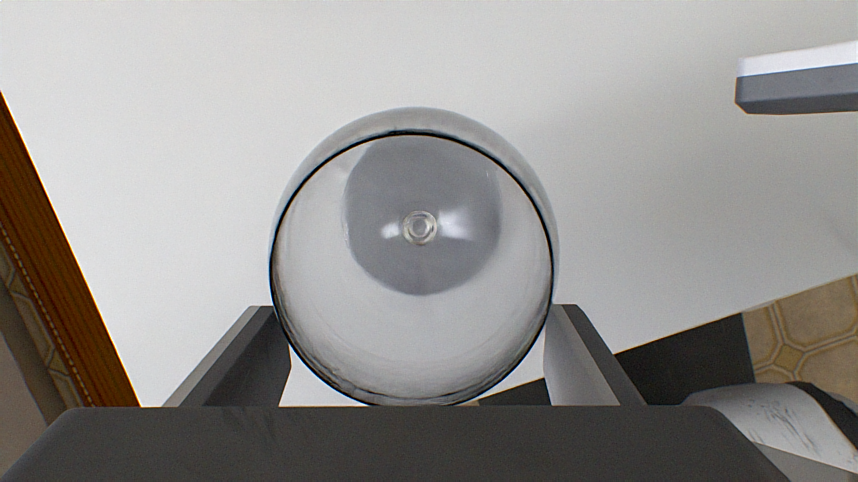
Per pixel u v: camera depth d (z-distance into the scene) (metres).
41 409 1.014
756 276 0.249
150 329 0.250
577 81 0.237
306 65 0.235
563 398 0.122
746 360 0.894
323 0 0.232
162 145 0.239
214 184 0.242
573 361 0.113
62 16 0.232
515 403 0.901
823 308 1.058
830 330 1.064
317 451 0.068
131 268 0.247
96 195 0.242
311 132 0.239
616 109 0.239
